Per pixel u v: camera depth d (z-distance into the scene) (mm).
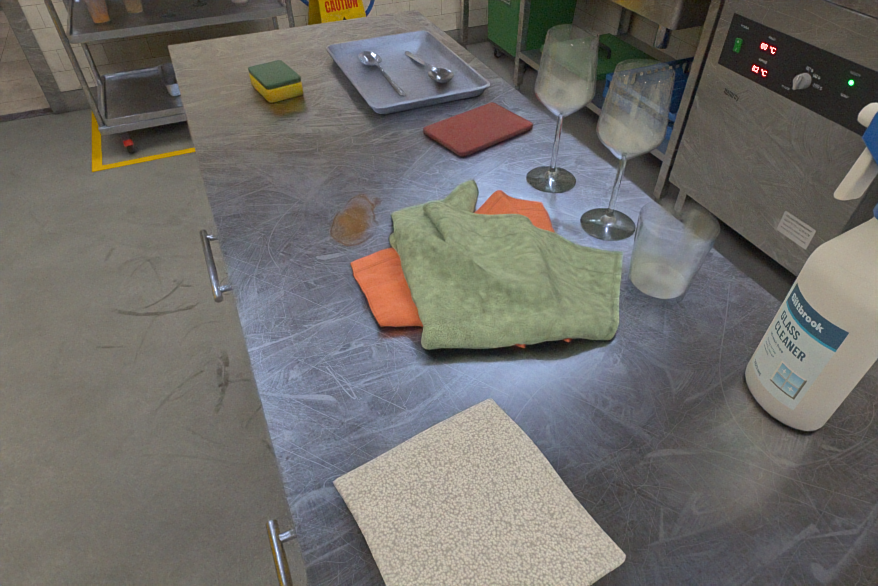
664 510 462
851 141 1496
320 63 1114
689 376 561
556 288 624
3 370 1710
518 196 785
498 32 3215
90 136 2737
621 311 625
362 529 440
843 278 426
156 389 1660
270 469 1477
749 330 605
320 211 759
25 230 2205
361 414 529
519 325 576
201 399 1635
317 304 633
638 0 2165
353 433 514
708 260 687
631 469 488
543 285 597
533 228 685
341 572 427
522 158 857
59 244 2143
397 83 1041
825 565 431
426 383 554
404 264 632
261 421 1582
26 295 1944
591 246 706
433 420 524
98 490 1435
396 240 653
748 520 456
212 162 849
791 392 495
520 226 676
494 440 493
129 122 2516
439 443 493
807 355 469
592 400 540
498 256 652
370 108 975
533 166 841
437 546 428
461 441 494
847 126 1493
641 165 2550
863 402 539
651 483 479
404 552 425
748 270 2039
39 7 2607
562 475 484
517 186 803
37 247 2130
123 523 1374
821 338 453
